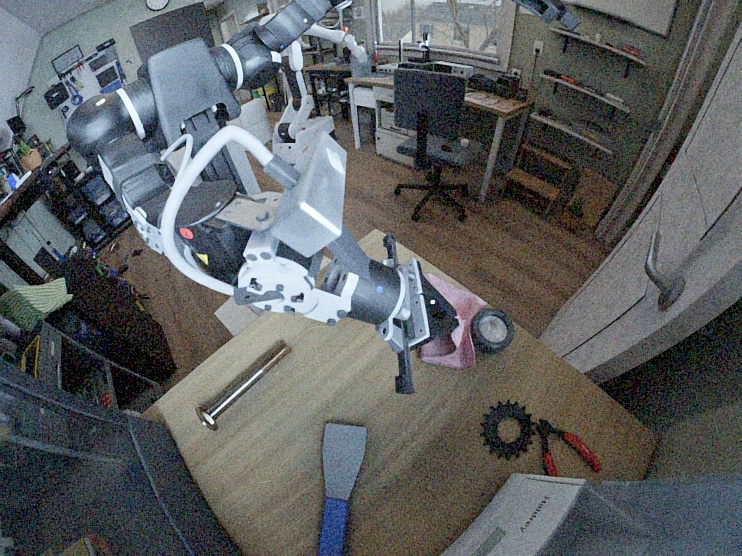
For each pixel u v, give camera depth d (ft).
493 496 0.696
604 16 2.057
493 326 0.985
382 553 0.609
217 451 0.861
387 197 6.318
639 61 1.950
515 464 0.756
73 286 2.150
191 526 0.521
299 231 0.365
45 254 1.880
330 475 0.787
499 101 4.332
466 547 0.513
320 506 0.736
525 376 0.967
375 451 0.860
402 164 7.252
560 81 3.519
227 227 0.538
